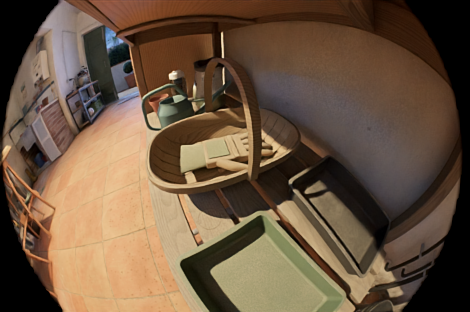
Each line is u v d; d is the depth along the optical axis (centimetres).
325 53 26.3
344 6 6.6
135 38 39.1
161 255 41.0
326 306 8.4
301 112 45.3
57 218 31.6
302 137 49.4
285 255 19.6
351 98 26.0
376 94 18.4
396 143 16.4
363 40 13.7
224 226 25.6
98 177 69.1
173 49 61.7
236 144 34.9
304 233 23.0
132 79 319.1
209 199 30.4
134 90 286.0
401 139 14.6
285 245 19.3
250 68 59.5
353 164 31.9
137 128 117.9
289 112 50.7
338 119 32.7
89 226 40.8
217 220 26.6
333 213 24.9
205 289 15.1
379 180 23.3
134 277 30.0
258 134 19.0
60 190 50.8
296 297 12.7
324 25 20.5
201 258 19.7
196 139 41.8
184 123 38.7
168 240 22.5
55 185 52.3
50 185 49.4
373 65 15.4
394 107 14.5
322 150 42.5
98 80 182.0
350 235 19.6
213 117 42.2
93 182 65.0
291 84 43.7
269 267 18.4
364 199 23.3
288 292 13.9
